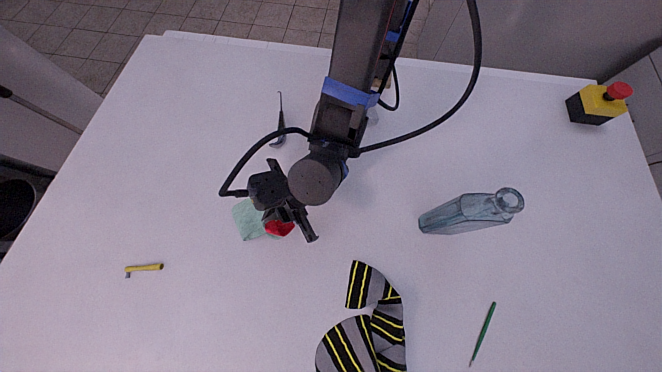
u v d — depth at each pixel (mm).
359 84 242
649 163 956
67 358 357
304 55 585
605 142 493
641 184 458
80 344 363
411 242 419
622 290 390
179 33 618
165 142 494
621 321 373
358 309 380
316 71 565
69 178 465
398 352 340
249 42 606
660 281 395
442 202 446
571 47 1133
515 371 350
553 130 504
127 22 1855
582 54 1155
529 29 1089
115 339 366
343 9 206
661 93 953
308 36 1794
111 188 457
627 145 490
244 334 368
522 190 454
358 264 395
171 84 551
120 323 374
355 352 350
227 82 553
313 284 394
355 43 219
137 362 355
